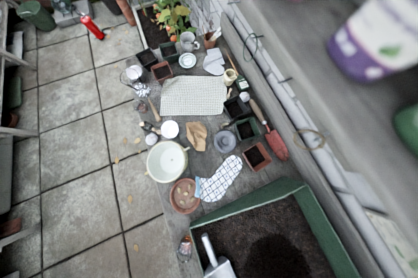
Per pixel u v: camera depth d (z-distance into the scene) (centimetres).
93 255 122.4
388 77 24.2
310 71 24.5
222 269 53.4
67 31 202.4
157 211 132.9
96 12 214.5
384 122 21.6
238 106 73.3
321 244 54.9
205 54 87.6
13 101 164.7
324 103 22.6
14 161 146.5
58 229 128.2
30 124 158.9
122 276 118.1
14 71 181.0
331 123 22.3
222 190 63.4
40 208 134.3
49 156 148.2
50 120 160.6
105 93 171.5
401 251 38.6
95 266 120.1
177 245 57.4
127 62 85.5
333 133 22.6
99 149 150.8
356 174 44.3
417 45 16.3
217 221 58.6
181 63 83.8
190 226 56.2
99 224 129.5
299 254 55.2
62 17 197.6
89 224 129.5
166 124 67.9
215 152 69.0
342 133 21.2
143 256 122.3
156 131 66.6
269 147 69.9
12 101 164.7
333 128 22.3
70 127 158.0
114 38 198.6
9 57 156.8
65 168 144.5
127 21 209.2
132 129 157.6
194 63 82.7
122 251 123.3
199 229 58.1
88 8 203.8
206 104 76.9
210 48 87.1
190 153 68.9
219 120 74.2
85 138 154.3
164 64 77.5
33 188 138.6
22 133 141.1
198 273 54.7
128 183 140.4
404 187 18.8
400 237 37.6
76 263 120.6
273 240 56.4
